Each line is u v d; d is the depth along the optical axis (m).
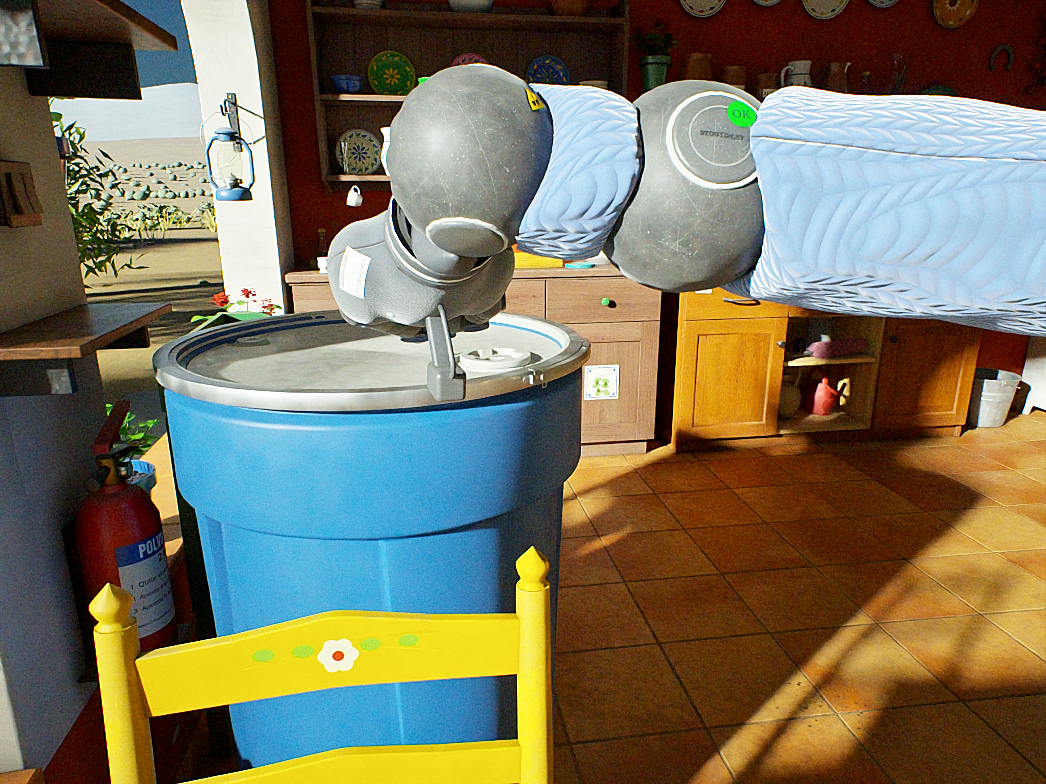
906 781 1.557
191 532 1.467
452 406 0.852
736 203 0.284
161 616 1.106
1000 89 3.613
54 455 1.040
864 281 0.298
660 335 3.554
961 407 3.580
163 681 0.607
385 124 3.192
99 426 1.191
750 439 3.493
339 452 0.820
